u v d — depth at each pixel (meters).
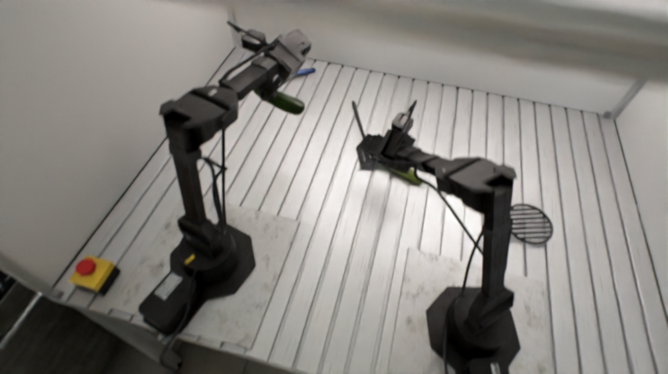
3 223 0.759
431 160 0.741
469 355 0.819
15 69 0.714
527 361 0.841
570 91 1.336
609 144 1.281
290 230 1.018
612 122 1.349
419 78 1.450
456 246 1.022
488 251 0.670
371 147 0.897
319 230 1.036
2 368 1.039
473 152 1.234
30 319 1.093
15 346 1.064
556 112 1.370
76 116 0.870
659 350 0.879
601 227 1.078
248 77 0.744
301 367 0.827
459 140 1.265
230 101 0.687
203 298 0.888
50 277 0.901
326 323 0.886
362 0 0.155
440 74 1.414
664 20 0.146
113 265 0.910
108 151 0.992
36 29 0.735
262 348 0.847
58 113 0.823
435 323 0.874
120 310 0.873
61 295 0.895
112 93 0.960
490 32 0.157
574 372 0.843
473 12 0.148
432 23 0.160
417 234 1.040
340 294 0.942
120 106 0.997
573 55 0.152
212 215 1.036
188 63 1.250
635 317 0.924
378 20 0.161
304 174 1.151
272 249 0.982
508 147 1.254
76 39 0.825
